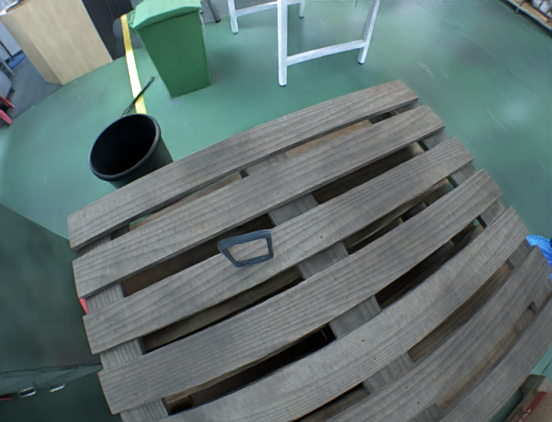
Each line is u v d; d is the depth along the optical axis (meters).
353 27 2.181
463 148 0.634
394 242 0.518
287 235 0.527
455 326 0.554
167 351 0.422
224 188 0.576
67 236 1.241
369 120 0.846
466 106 1.710
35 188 1.393
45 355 0.524
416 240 0.519
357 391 0.500
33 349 0.493
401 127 0.660
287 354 0.662
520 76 2.024
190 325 0.570
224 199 0.563
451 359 0.405
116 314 0.447
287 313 0.459
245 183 0.581
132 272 0.490
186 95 1.717
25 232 0.672
